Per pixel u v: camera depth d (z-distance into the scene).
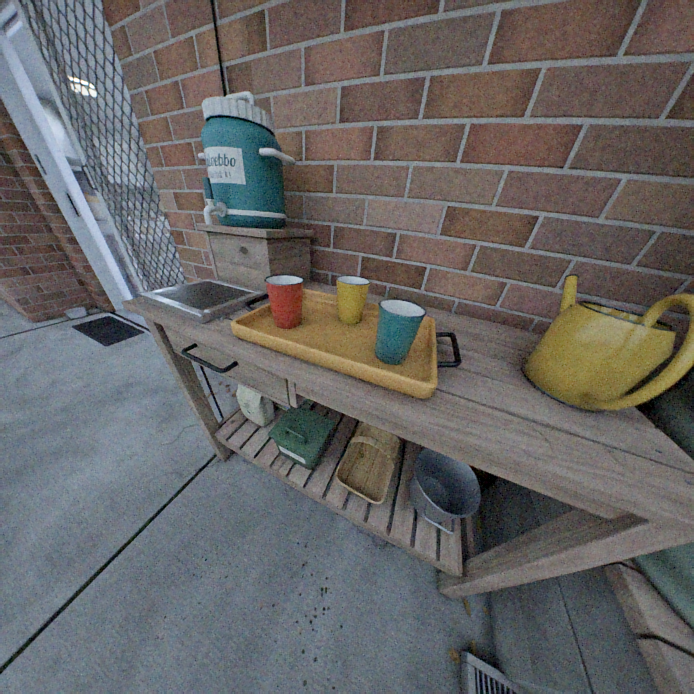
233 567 0.631
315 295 0.583
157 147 0.803
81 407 1.063
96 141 1.030
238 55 0.539
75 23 0.751
